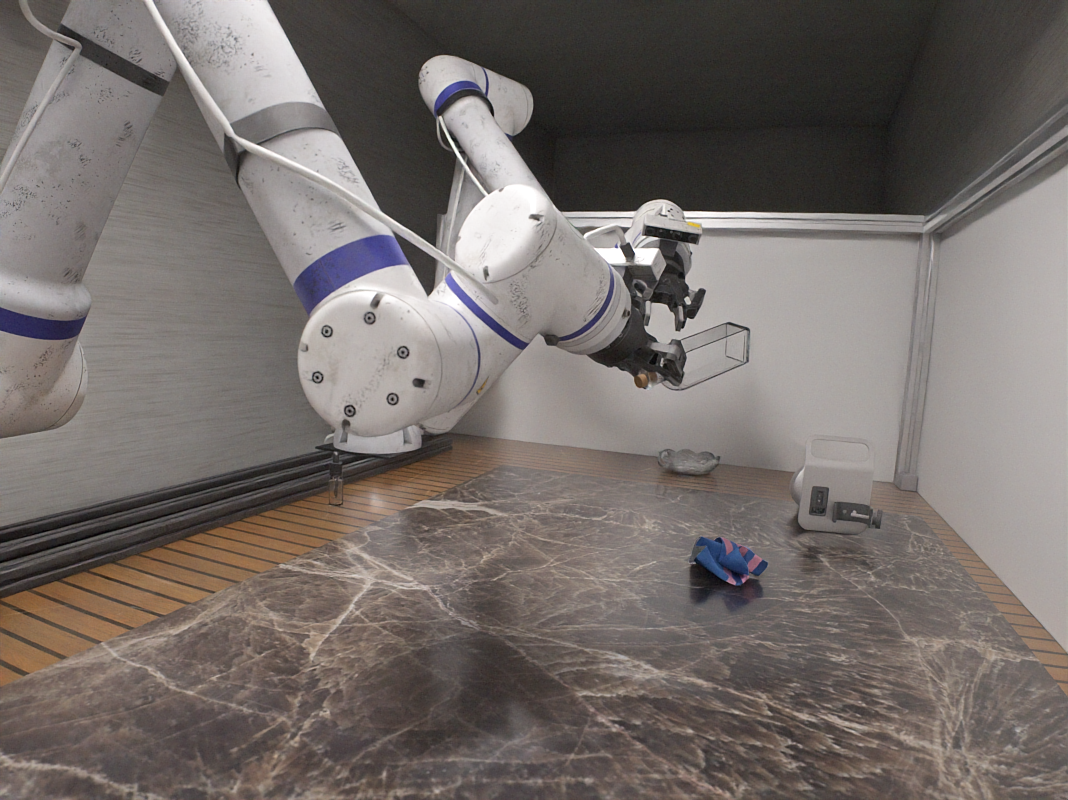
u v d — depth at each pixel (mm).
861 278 1467
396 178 2887
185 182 1879
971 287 1121
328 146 448
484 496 1192
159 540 828
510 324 555
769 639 665
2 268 623
